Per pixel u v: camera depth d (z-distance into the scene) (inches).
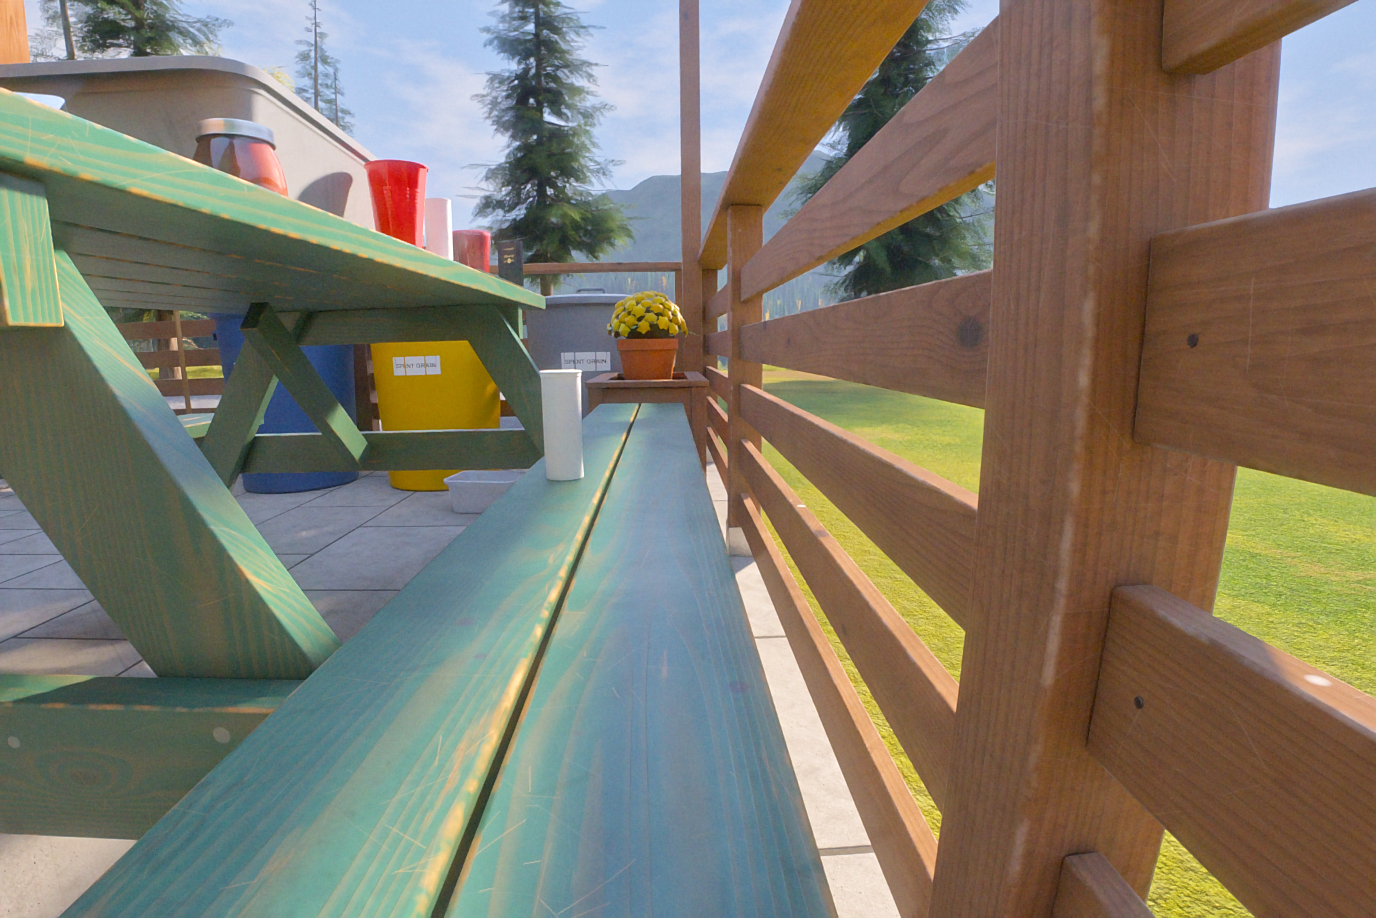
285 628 15.14
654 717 11.36
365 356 124.75
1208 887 25.73
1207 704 8.73
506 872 7.76
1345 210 6.56
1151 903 25.21
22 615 54.86
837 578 30.43
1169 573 11.07
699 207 112.72
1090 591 11.06
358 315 60.13
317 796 9.03
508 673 12.89
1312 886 6.93
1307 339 7.14
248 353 58.85
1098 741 11.24
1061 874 12.19
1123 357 10.23
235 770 9.52
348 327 60.31
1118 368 10.27
